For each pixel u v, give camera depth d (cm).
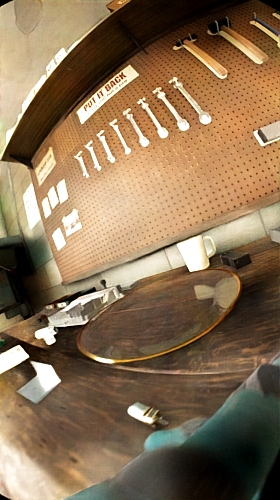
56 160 88.7
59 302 81.7
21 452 5.3
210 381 10.1
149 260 71.9
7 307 91.7
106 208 76.0
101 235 80.6
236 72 33.6
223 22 21.6
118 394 12.3
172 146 55.0
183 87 45.6
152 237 67.3
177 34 36.0
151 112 55.0
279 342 9.8
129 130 61.8
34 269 131.3
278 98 29.9
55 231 99.9
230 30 22.9
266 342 10.8
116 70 56.1
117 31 35.4
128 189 68.2
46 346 30.5
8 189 139.4
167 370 13.9
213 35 29.6
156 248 66.3
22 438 6.9
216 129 45.5
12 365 22.9
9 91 76.8
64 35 51.2
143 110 56.4
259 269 26.3
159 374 13.6
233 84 36.2
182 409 8.5
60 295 115.8
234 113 40.4
